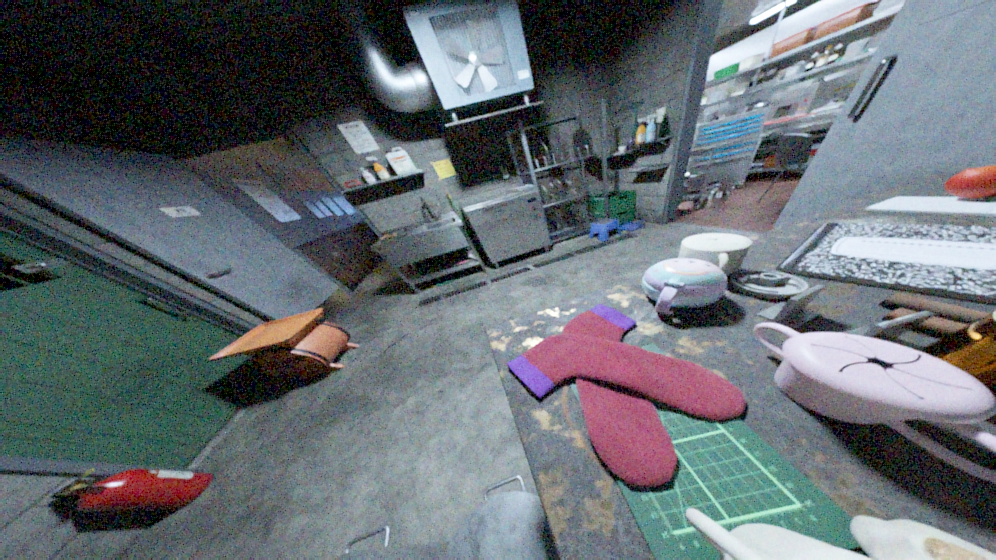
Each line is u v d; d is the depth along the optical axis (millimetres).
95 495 754
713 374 218
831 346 165
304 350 1282
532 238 2228
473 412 966
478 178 2264
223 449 1122
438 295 2160
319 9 1307
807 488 144
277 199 2512
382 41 1316
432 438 908
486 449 821
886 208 408
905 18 834
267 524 779
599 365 246
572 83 1994
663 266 314
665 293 291
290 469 939
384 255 1927
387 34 1525
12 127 1076
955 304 228
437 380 1181
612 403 214
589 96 2093
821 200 1249
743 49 3598
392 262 1988
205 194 1672
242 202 2072
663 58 1610
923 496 133
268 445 1076
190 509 892
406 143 1922
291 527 753
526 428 223
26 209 993
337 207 3761
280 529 756
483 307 1740
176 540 804
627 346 264
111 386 1011
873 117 989
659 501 155
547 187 2532
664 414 202
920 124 906
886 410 134
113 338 1084
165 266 1326
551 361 279
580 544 149
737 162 2618
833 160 1143
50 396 878
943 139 882
